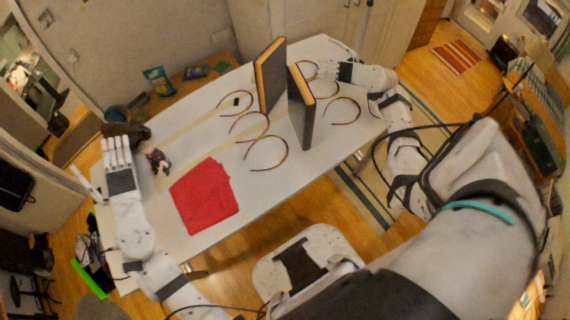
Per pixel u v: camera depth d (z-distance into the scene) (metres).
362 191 1.445
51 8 0.336
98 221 0.588
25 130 1.337
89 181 1.521
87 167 1.588
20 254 0.695
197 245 0.570
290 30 0.913
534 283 0.416
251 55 1.306
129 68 1.036
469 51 2.281
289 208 1.418
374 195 1.430
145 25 0.890
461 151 0.147
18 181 0.608
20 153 0.243
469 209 0.096
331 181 1.488
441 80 1.933
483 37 2.386
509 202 0.074
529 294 0.400
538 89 1.295
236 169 0.668
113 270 0.515
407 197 0.365
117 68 0.969
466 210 0.097
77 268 0.939
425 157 0.463
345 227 1.352
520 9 1.232
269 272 0.914
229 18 1.217
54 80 2.266
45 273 0.972
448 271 0.074
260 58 0.544
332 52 0.896
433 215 0.128
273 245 1.318
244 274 1.239
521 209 0.068
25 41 1.170
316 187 1.474
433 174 0.182
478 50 2.351
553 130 0.999
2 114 0.784
